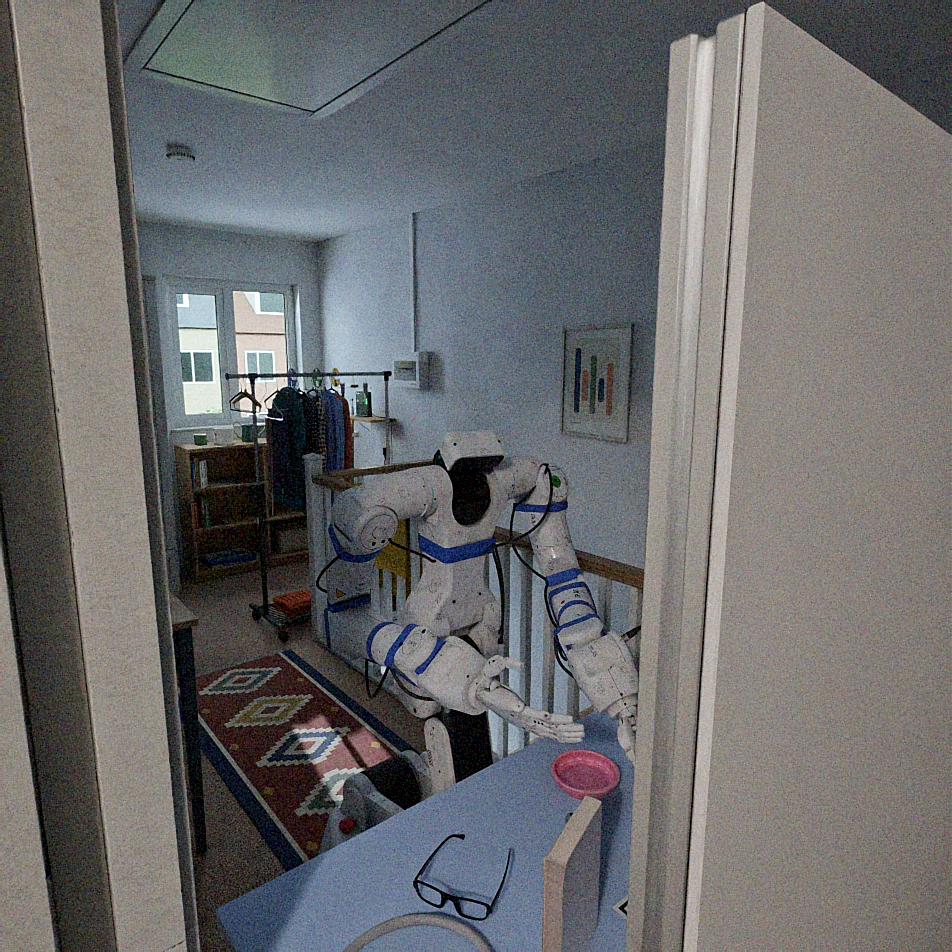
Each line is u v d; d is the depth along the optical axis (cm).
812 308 26.1
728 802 27.4
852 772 37.4
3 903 50.8
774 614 27.8
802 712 31.3
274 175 325.1
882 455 33.4
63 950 58.7
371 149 284.7
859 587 33.9
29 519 52.5
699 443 24.5
